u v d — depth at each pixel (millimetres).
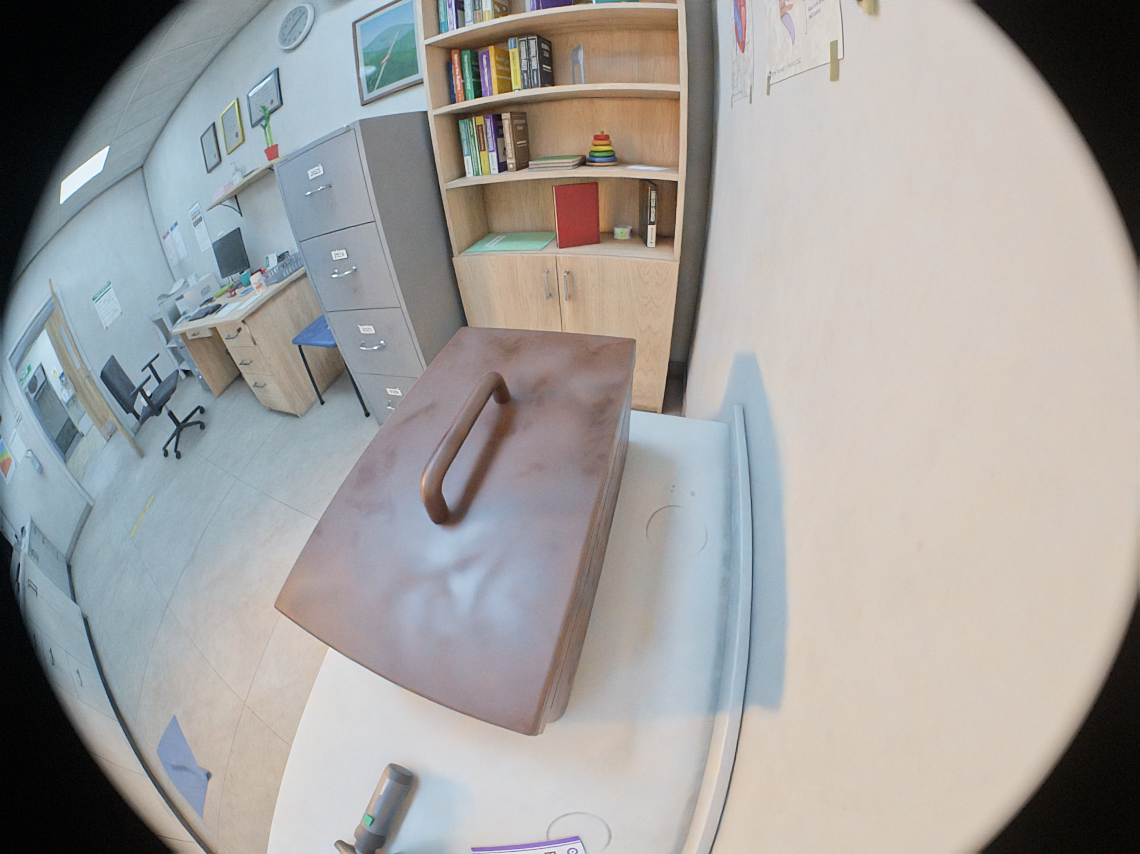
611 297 1252
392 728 258
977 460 79
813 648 173
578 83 915
